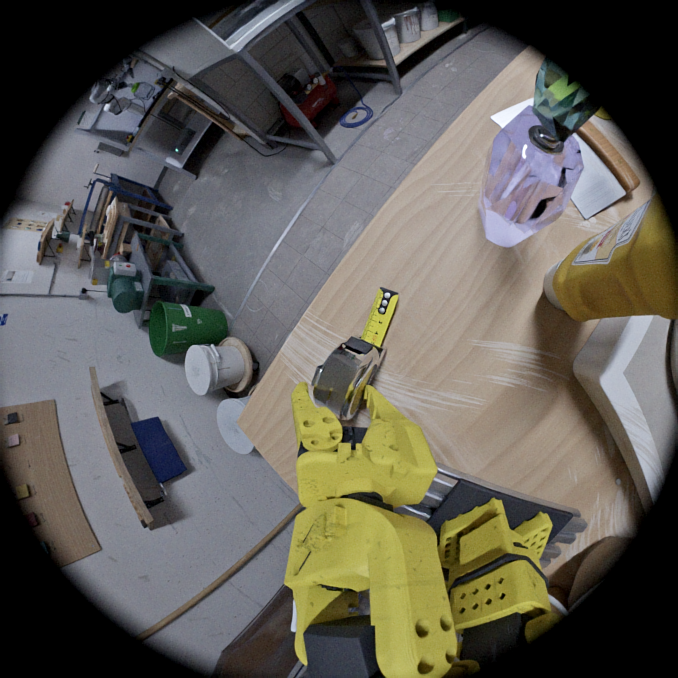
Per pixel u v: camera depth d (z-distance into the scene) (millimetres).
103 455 570
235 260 1456
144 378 1036
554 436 130
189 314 1214
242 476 1017
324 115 1094
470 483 136
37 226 765
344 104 1023
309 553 66
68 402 563
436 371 178
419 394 185
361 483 81
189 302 1494
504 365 153
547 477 129
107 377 837
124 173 1740
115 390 832
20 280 510
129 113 998
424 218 173
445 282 171
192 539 586
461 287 165
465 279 163
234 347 1302
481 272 157
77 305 905
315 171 1149
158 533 511
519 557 58
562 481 121
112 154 1385
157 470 684
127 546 378
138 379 998
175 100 1315
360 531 54
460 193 156
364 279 201
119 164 1579
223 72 584
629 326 68
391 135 929
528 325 142
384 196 990
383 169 975
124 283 1003
